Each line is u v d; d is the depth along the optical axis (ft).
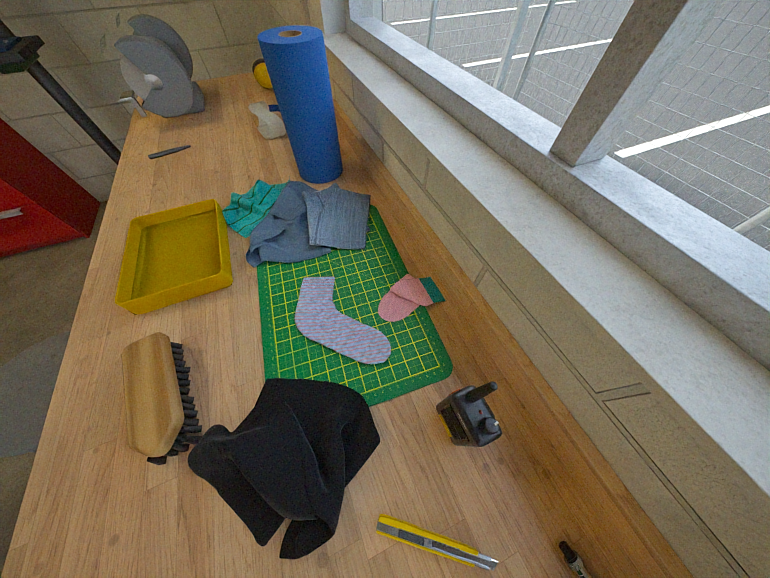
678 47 0.674
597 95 0.790
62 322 4.741
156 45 2.305
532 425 1.170
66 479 1.076
